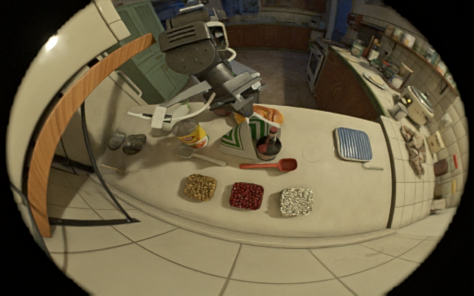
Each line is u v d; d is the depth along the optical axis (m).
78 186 0.207
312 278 0.079
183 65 0.116
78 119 0.347
